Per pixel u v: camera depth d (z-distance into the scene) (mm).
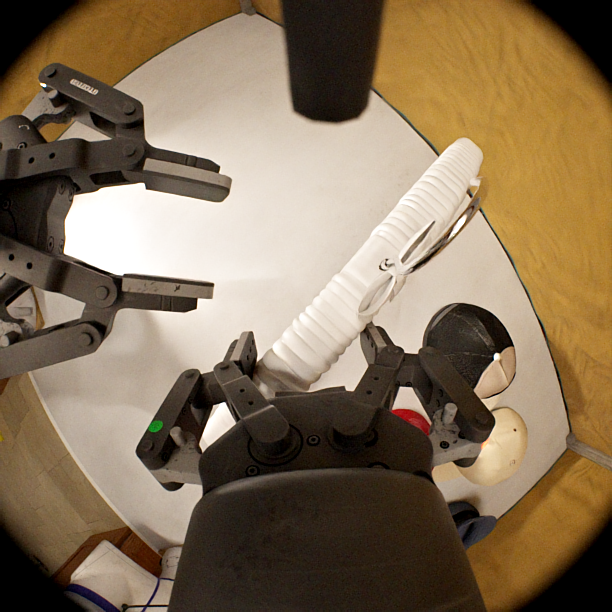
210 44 493
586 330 325
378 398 86
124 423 470
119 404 471
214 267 475
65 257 70
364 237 473
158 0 310
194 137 483
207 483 63
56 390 474
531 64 156
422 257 62
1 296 51
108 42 342
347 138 479
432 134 449
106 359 474
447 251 471
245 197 478
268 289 473
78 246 481
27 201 51
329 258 473
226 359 139
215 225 477
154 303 88
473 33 188
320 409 92
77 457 469
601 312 268
